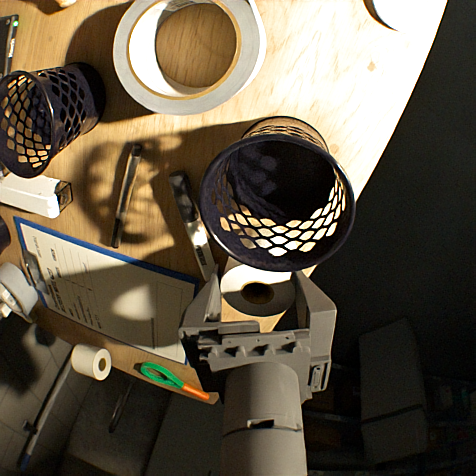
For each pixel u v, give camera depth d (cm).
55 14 18.4
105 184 30.4
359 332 170.9
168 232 32.7
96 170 29.5
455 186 104.3
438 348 170.4
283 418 16.4
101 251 36.3
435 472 123.4
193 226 29.5
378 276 142.6
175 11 18.5
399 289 145.0
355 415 167.3
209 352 20.1
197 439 116.6
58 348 101.5
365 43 17.6
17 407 68.6
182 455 108.0
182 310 39.7
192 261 34.6
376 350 153.5
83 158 28.8
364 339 165.9
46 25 19.1
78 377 133.1
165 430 115.5
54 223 35.8
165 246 34.0
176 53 21.0
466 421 153.9
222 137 25.2
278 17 17.9
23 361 72.9
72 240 36.4
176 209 30.7
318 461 160.8
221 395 23.0
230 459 14.3
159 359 51.4
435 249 125.6
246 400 17.8
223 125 24.5
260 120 23.3
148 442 144.9
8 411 62.1
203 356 20.6
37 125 23.8
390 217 121.9
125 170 28.9
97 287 41.1
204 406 131.4
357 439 168.8
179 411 125.4
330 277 148.8
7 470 54.5
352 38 17.6
